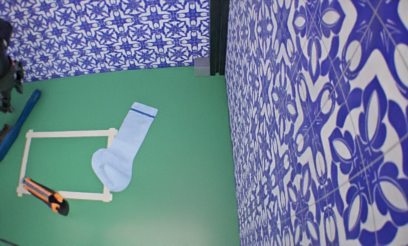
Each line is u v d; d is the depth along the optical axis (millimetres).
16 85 562
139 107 678
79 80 727
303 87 165
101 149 621
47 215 534
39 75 711
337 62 116
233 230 536
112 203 560
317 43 137
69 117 666
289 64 190
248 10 328
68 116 668
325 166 136
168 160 613
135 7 553
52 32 575
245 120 412
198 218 549
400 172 72
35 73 700
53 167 596
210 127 654
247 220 420
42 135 638
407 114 68
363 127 97
